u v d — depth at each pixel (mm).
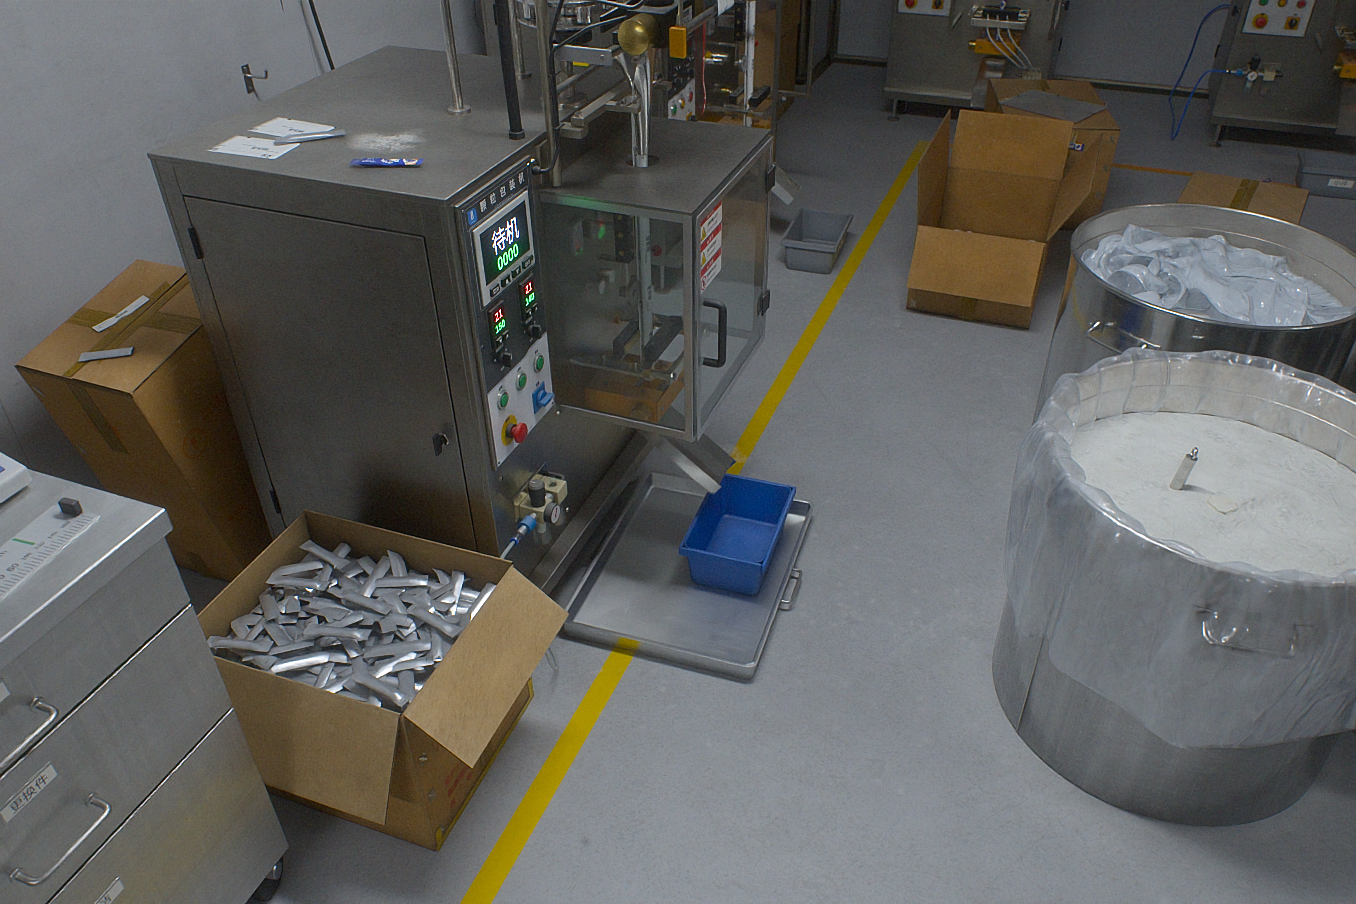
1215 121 4547
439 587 1974
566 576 2439
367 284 1778
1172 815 1877
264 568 1976
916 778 1976
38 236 2151
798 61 5438
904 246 3868
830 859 1841
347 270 1777
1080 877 1808
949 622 2306
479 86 2081
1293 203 3331
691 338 1948
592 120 2035
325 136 1837
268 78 2652
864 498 2663
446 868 1835
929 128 4906
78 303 2273
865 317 3433
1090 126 3748
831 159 4595
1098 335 2363
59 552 1227
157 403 2001
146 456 2100
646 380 2326
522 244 1849
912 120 5000
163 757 1397
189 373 2060
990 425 2921
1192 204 2640
